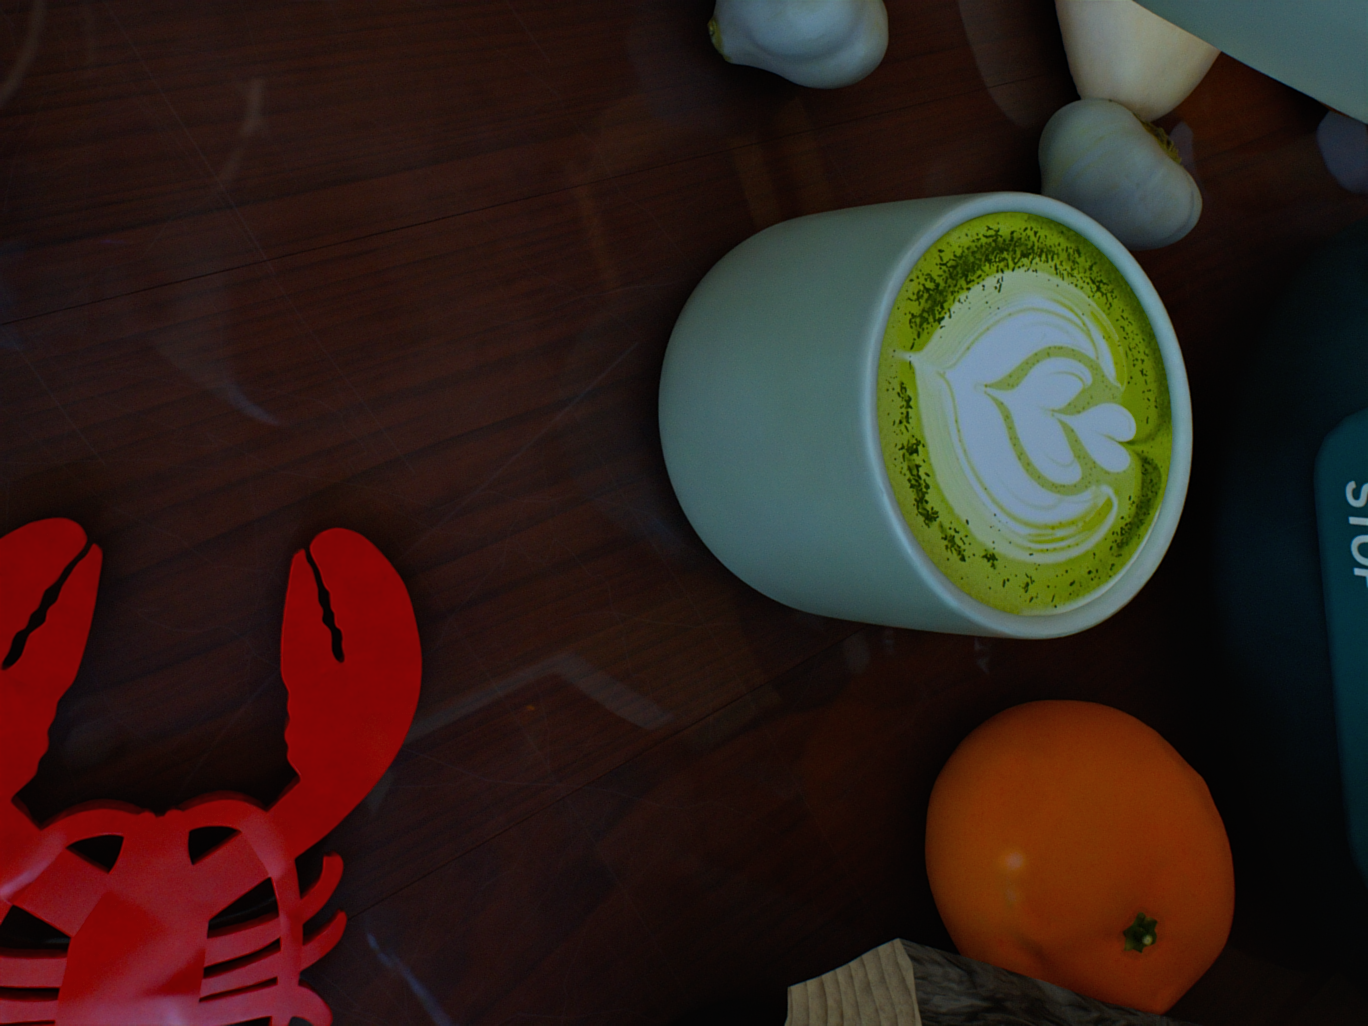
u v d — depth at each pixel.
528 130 0.208
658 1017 0.195
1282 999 0.275
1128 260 0.183
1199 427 0.293
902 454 0.156
